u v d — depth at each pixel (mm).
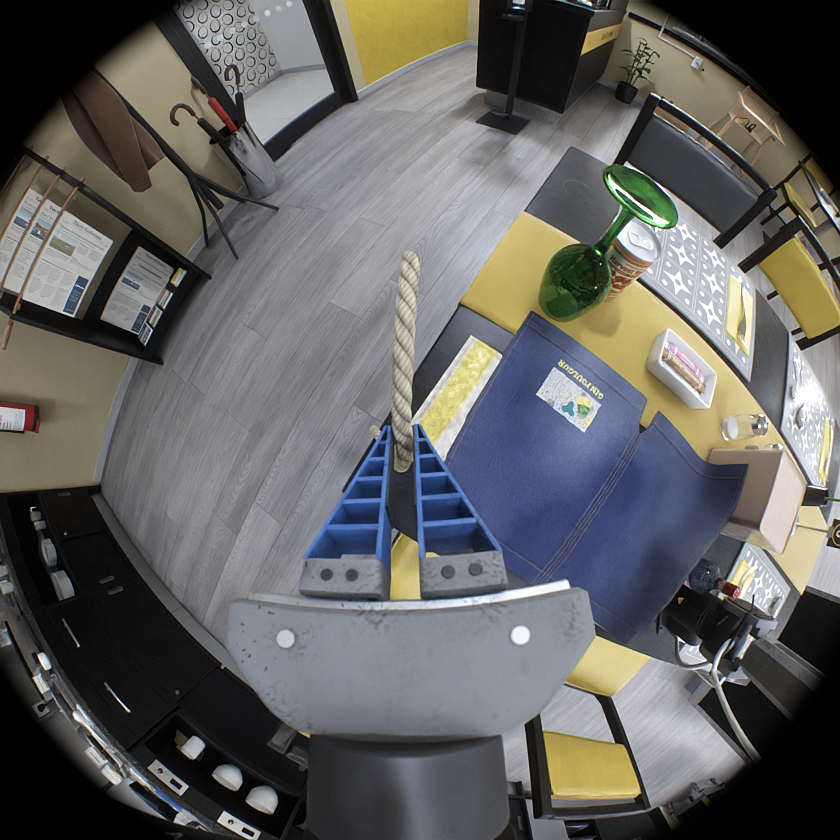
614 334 323
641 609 237
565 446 316
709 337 301
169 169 778
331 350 1154
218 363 1215
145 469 1236
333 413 1132
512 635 62
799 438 254
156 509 1209
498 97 1127
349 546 109
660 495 295
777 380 277
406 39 1003
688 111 827
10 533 436
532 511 313
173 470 1207
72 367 860
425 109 1250
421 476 121
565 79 757
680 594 259
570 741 342
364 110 1302
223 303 1244
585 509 307
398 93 1297
